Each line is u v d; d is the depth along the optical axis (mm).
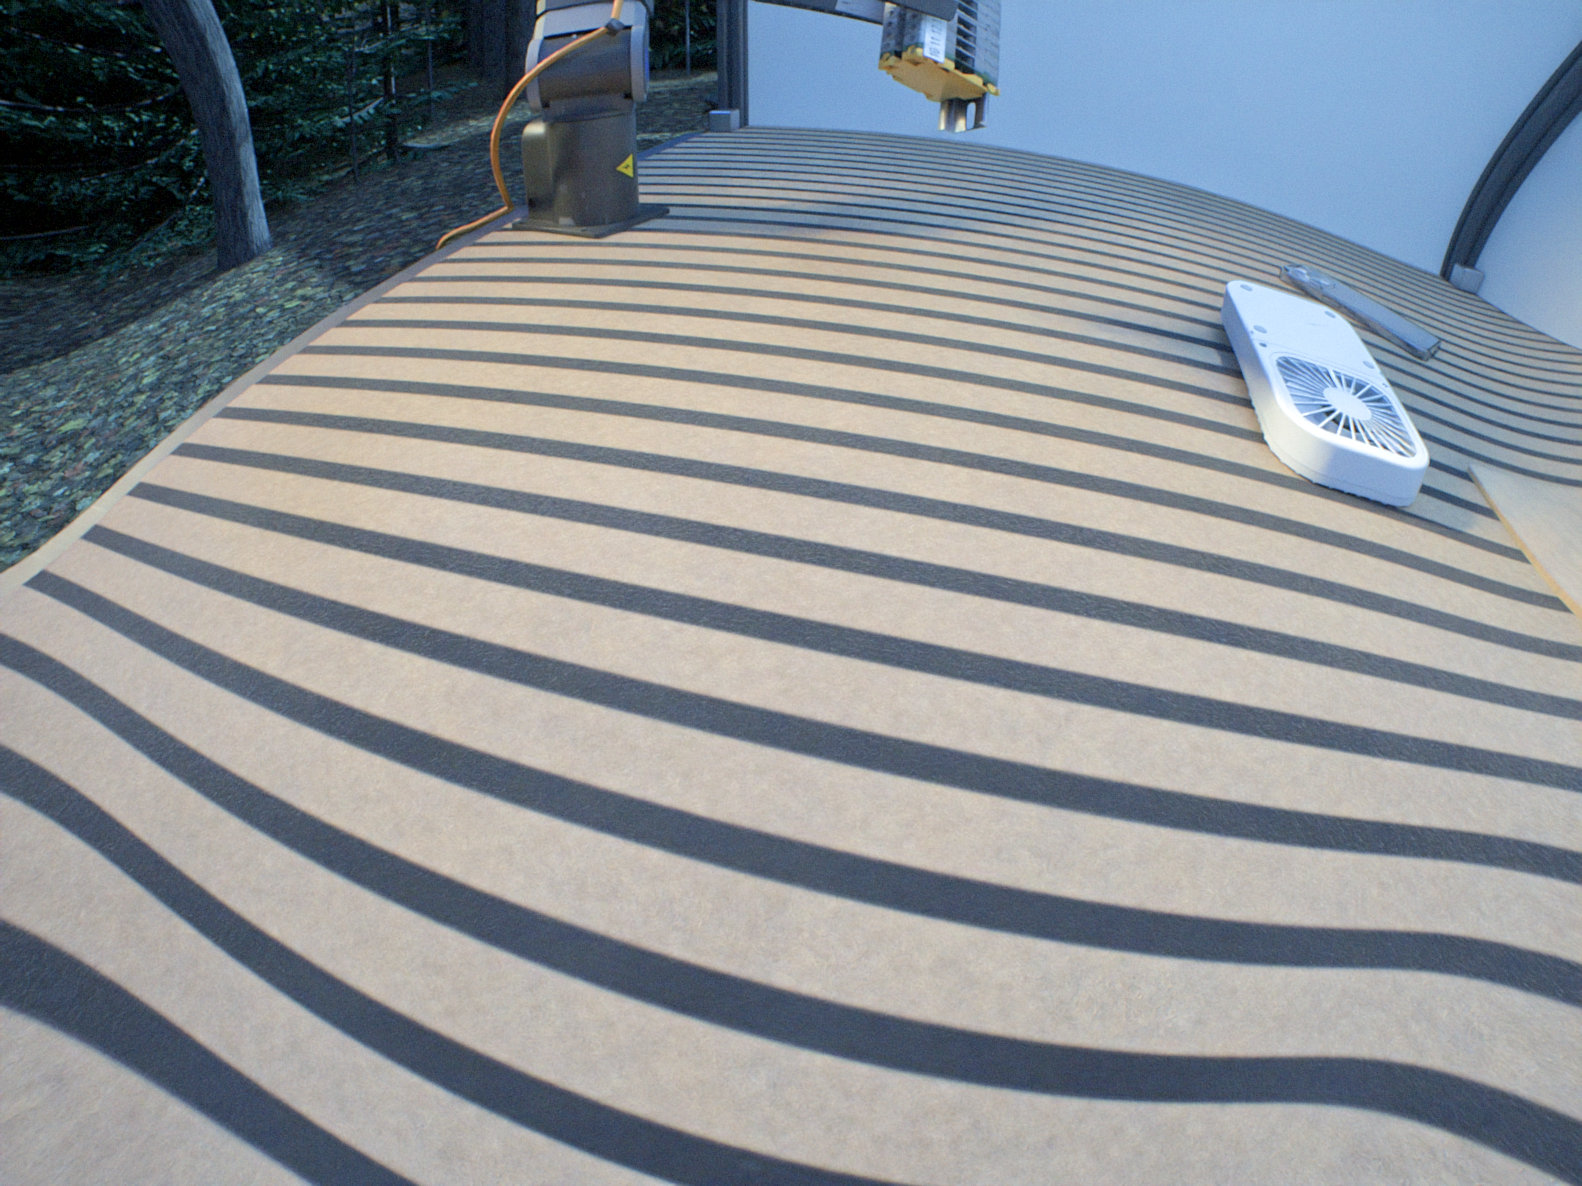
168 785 189
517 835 188
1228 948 161
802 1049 150
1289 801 191
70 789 182
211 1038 134
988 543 275
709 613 248
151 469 336
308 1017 144
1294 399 334
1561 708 207
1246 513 292
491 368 382
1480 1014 135
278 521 288
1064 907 174
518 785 199
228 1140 118
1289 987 150
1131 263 530
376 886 174
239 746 203
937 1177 127
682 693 224
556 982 160
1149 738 210
